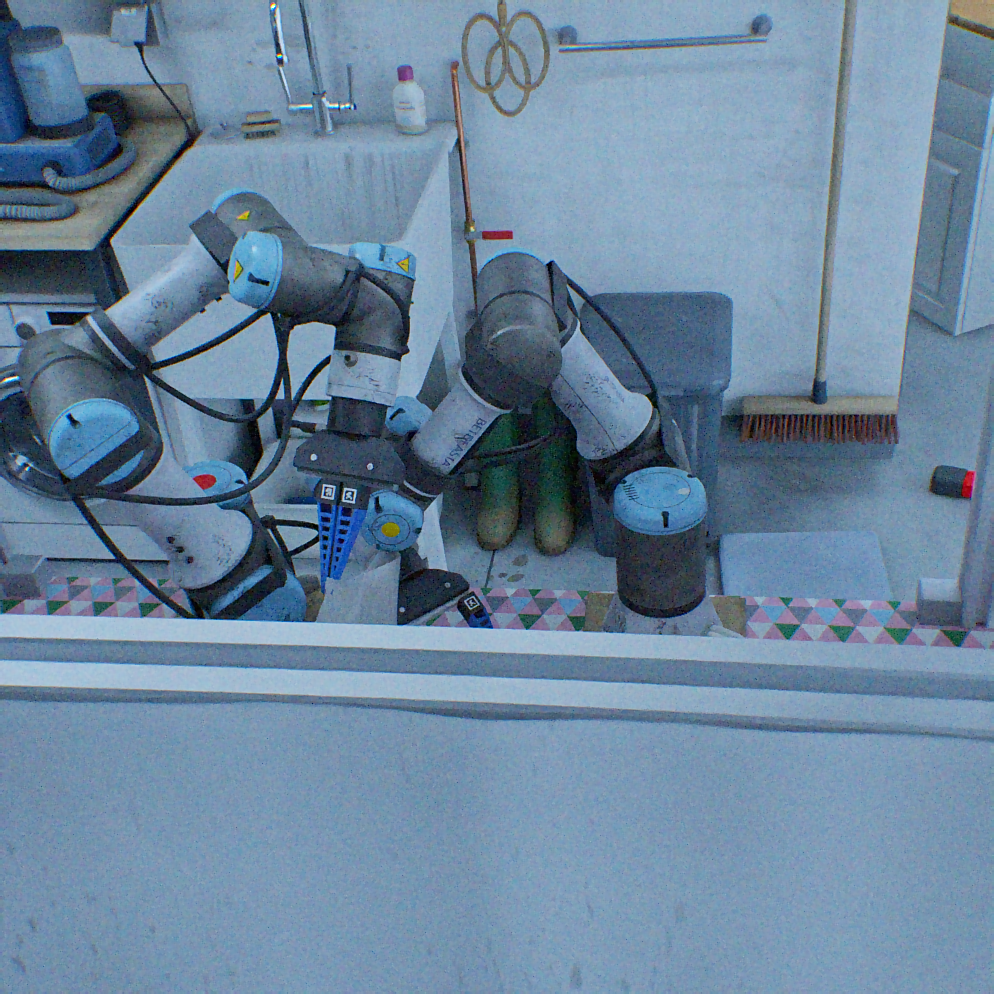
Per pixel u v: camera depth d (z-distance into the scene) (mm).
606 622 1410
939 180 3514
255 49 2858
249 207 1213
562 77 2791
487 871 492
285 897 525
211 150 2876
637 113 2811
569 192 2935
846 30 2596
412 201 2865
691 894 487
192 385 2674
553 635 478
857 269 2943
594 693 453
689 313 2868
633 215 2944
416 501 1295
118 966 561
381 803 484
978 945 477
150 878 525
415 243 2506
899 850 458
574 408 1351
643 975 519
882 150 2784
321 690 466
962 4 3362
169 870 521
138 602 1576
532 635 479
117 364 1214
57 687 480
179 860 517
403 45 2803
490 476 3085
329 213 2910
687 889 485
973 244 3486
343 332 1188
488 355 1204
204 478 1387
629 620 1357
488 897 501
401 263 1186
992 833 444
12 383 2813
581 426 1369
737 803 454
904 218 2861
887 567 2895
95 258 2542
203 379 2660
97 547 3119
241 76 2897
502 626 1484
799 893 476
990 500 1323
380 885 512
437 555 2863
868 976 499
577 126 2846
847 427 3106
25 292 2734
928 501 3068
